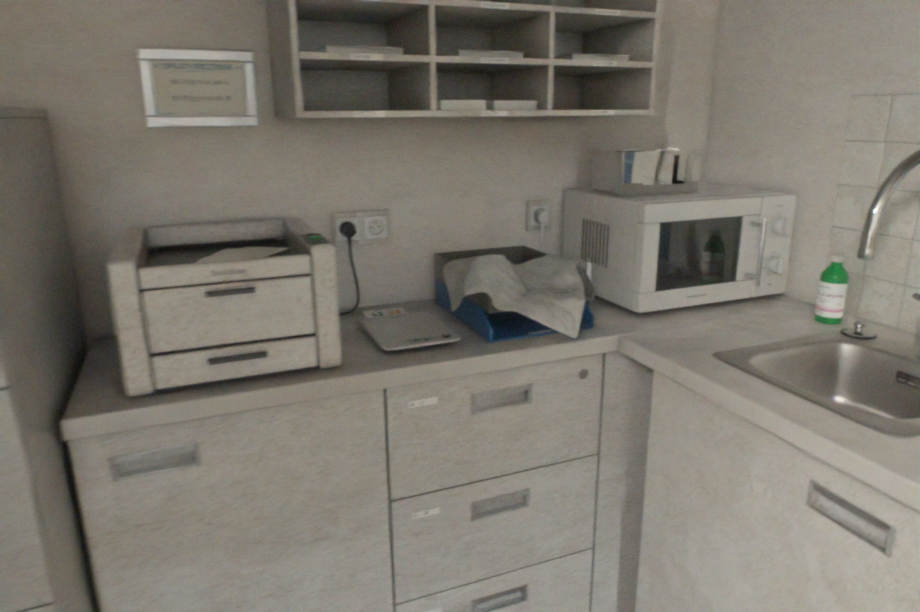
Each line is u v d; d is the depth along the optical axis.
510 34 1.519
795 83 1.650
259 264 1.145
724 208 1.565
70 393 1.216
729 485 1.201
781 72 1.684
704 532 1.279
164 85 1.373
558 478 1.503
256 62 1.435
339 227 1.584
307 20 1.447
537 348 1.368
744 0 1.767
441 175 1.663
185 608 1.234
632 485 1.598
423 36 1.300
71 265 1.373
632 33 1.523
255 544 1.256
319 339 1.224
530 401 1.415
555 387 1.434
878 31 1.441
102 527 1.137
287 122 1.490
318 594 1.337
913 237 1.415
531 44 1.435
